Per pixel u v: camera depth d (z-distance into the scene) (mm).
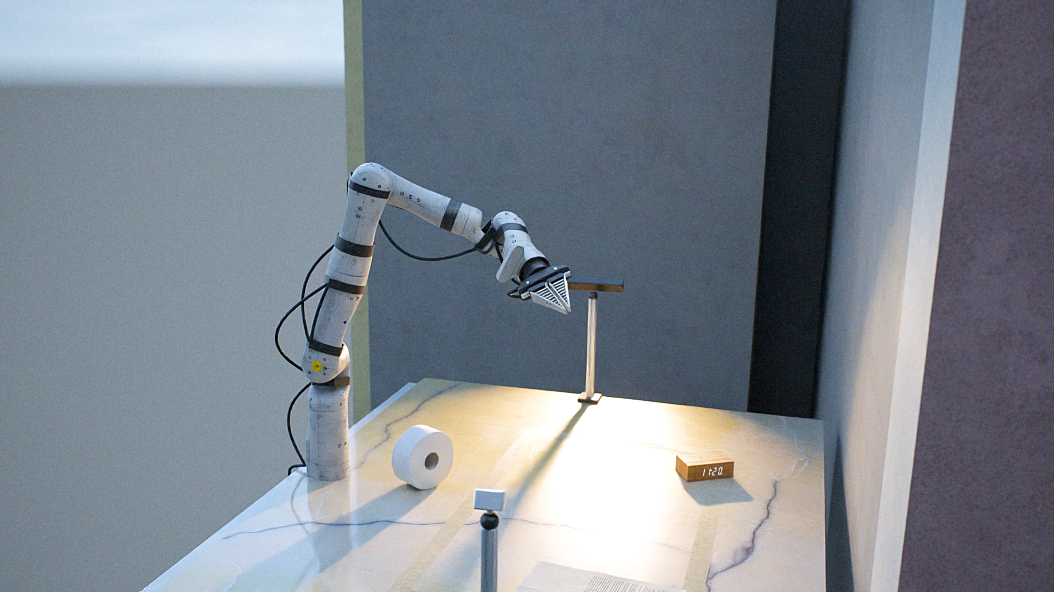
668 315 4049
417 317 4344
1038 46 1151
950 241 1225
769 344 4723
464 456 2474
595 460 2462
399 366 4421
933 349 1259
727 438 2619
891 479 1505
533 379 4268
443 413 2772
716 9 3733
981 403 1259
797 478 2373
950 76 1235
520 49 3960
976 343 1244
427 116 4124
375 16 4084
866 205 2389
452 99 4080
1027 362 1233
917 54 1596
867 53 2757
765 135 3790
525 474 2372
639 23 3818
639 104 3887
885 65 2163
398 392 2949
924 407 1278
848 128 3415
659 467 2425
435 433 2267
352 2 4263
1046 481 1259
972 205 1209
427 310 4324
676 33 3790
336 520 2121
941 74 1314
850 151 3199
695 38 3777
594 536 2068
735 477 2373
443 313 4307
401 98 4136
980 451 1273
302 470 2381
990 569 1303
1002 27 1156
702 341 4037
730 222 3899
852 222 2841
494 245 2209
